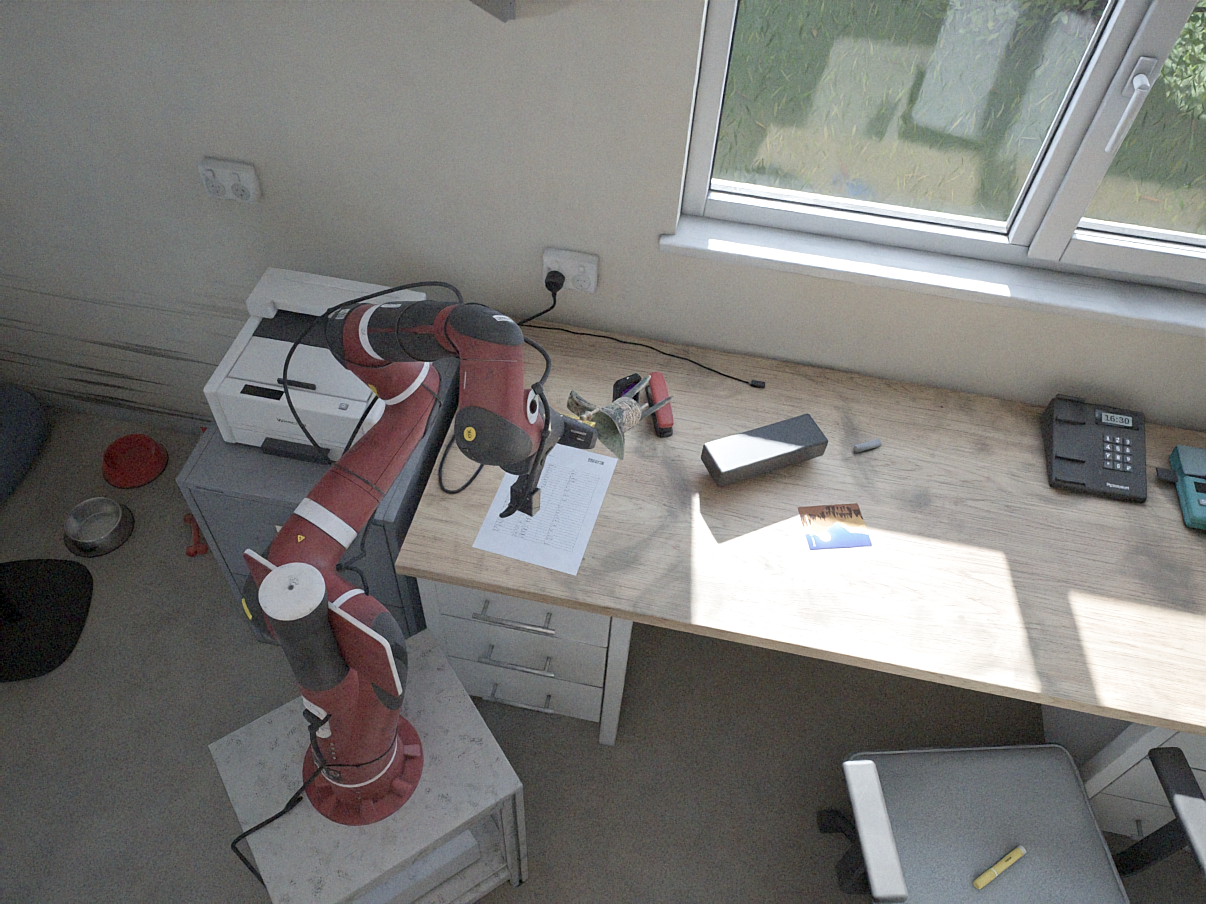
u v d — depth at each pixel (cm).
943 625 172.9
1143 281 191.1
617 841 217.7
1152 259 184.5
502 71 176.9
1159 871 217.2
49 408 296.0
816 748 233.3
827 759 231.6
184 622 249.9
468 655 209.5
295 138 198.7
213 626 249.5
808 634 170.8
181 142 205.9
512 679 214.3
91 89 200.0
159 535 267.1
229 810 219.4
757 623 171.9
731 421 203.1
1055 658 169.3
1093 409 199.1
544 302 219.7
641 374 211.3
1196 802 160.4
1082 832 177.3
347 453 156.9
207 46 186.1
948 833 175.7
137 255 236.4
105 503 268.8
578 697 214.3
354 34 177.5
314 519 150.6
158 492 276.7
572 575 177.2
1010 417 206.4
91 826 216.1
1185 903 212.9
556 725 235.0
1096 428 197.3
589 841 217.5
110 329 261.6
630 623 183.1
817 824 221.1
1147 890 214.4
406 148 194.7
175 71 192.1
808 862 216.0
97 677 239.3
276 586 118.7
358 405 184.2
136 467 281.3
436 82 181.6
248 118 197.3
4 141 216.5
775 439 190.1
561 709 221.3
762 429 191.7
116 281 245.6
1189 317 185.9
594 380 209.6
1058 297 188.5
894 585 178.0
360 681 140.3
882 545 183.8
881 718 238.9
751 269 200.0
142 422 291.9
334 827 158.7
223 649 245.3
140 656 243.3
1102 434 196.7
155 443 281.4
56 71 198.3
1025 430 204.1
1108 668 168.3
